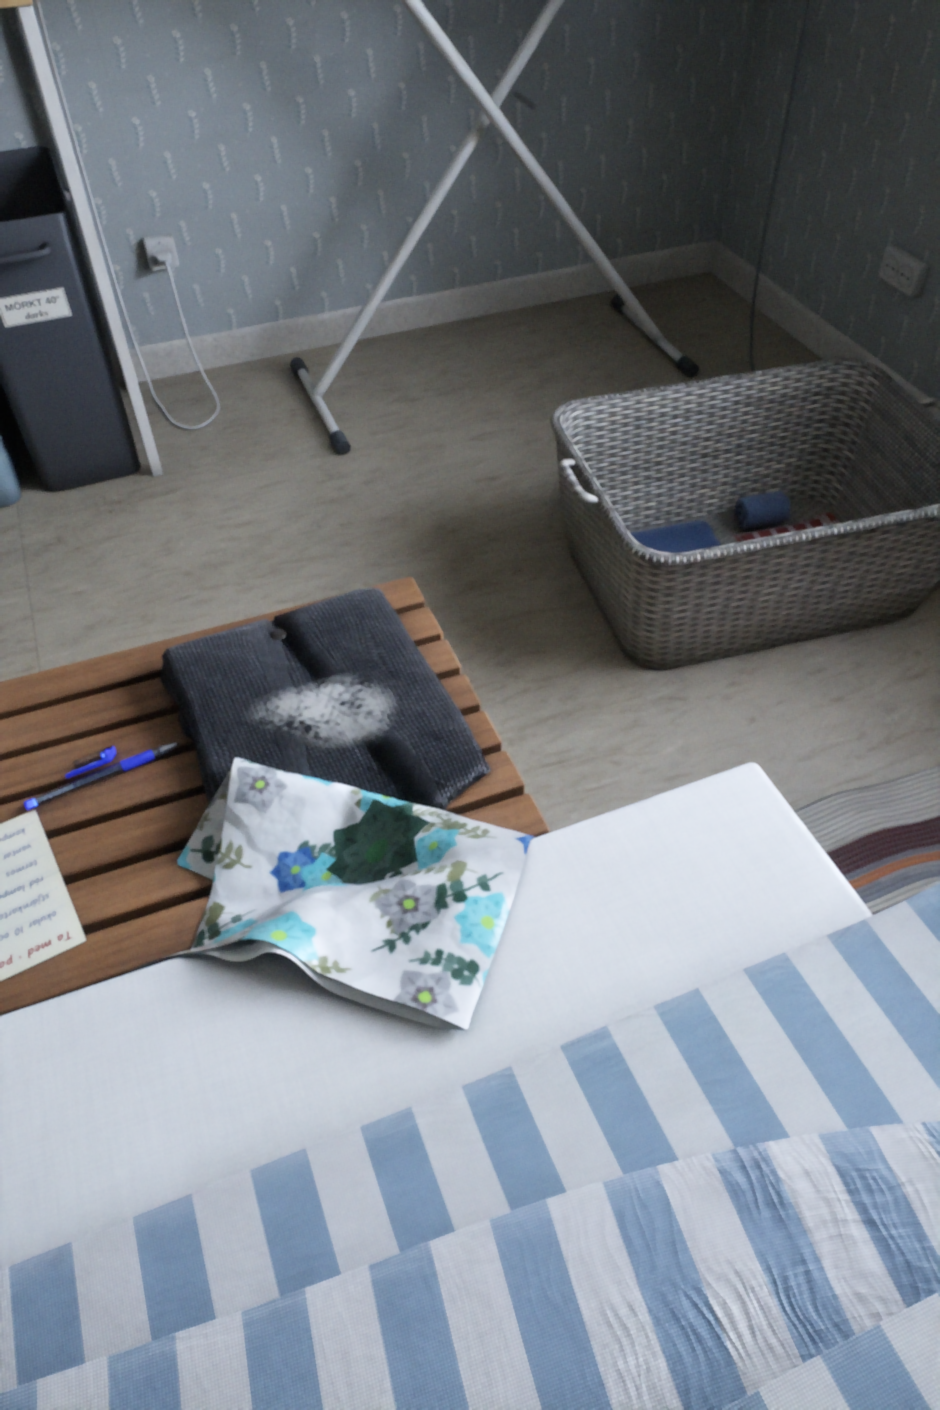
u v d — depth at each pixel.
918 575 1.575
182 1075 0.616
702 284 2.541
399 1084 0.611
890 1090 0.545
